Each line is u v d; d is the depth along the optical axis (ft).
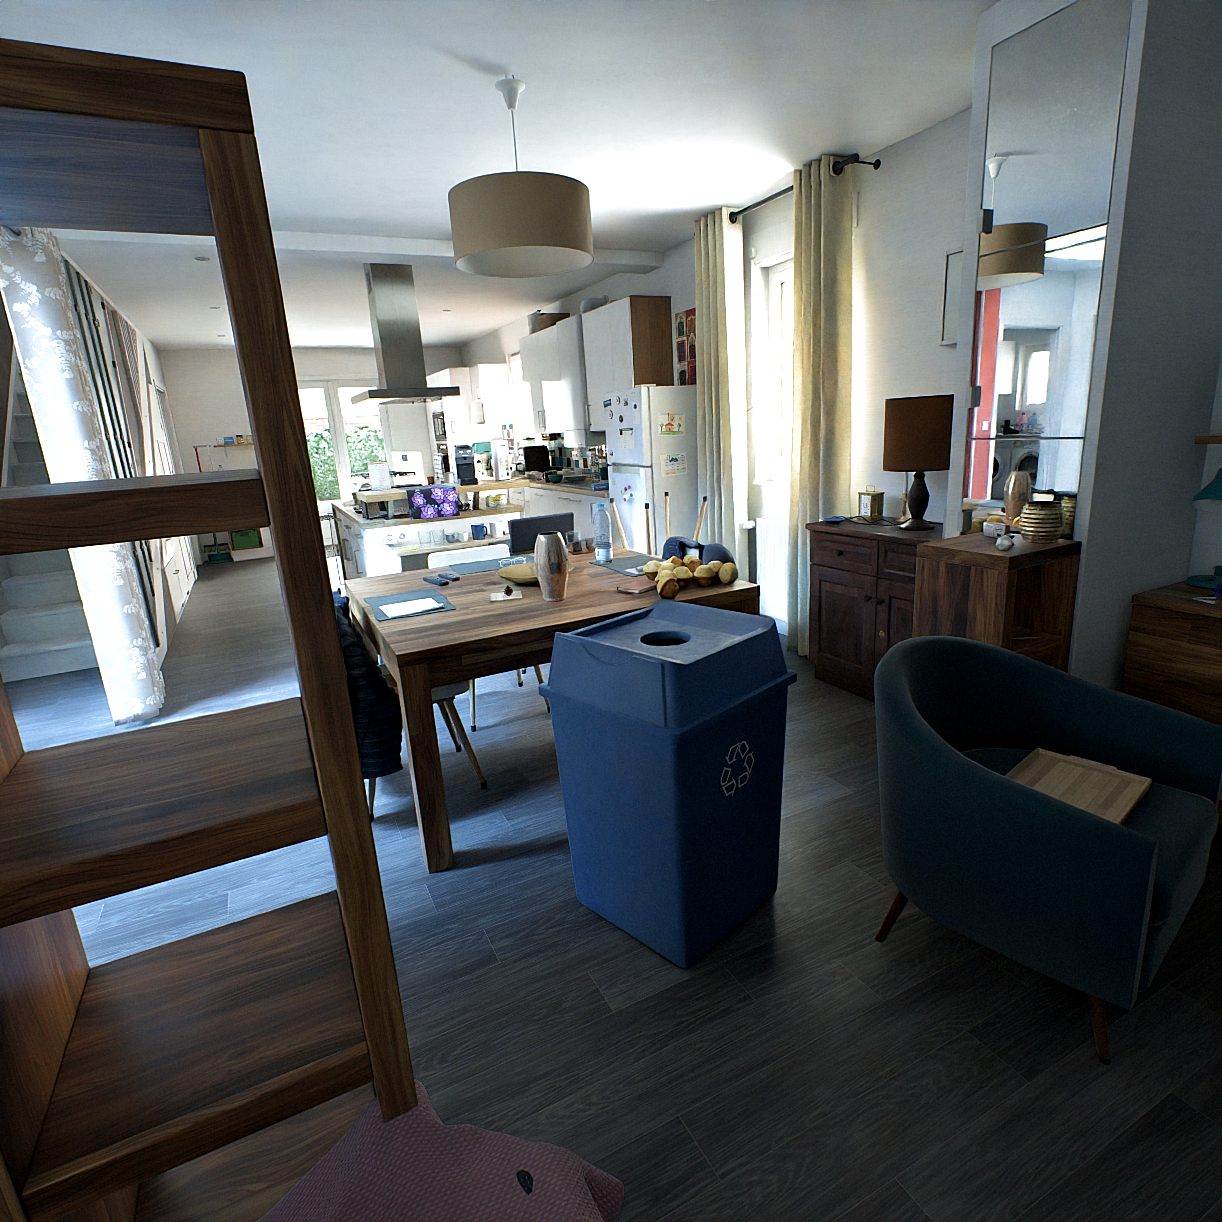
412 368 16.141
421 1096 2.782
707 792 5.735
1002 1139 4.498
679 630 6.462
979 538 7.631
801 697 11.646
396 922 6.856
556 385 20.718
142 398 20.662
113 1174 2.283
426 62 7.534
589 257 8.654
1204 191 6.879
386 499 13.195
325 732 2.295
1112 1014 5.352
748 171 11.530
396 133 9.252
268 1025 2.751
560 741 6.432
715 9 6.886
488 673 7.426
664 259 16.679
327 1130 3.426
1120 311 6.670
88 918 7.200
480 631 7.545
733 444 14.268
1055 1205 4.113
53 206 2.347
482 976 6.110
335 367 30.458
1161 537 7.804
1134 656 7.625
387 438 32.001
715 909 6.139
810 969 5.963
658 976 5.990
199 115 1.829
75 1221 2.516
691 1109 4.819
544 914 6.839
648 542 13.482
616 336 17.025
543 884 7.289
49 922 2.782
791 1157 4.469
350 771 2.358
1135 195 6.426
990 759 6.327
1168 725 5.847
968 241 7.764
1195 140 6.656
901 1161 4.404
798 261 11.842
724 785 5.899
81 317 14.050
